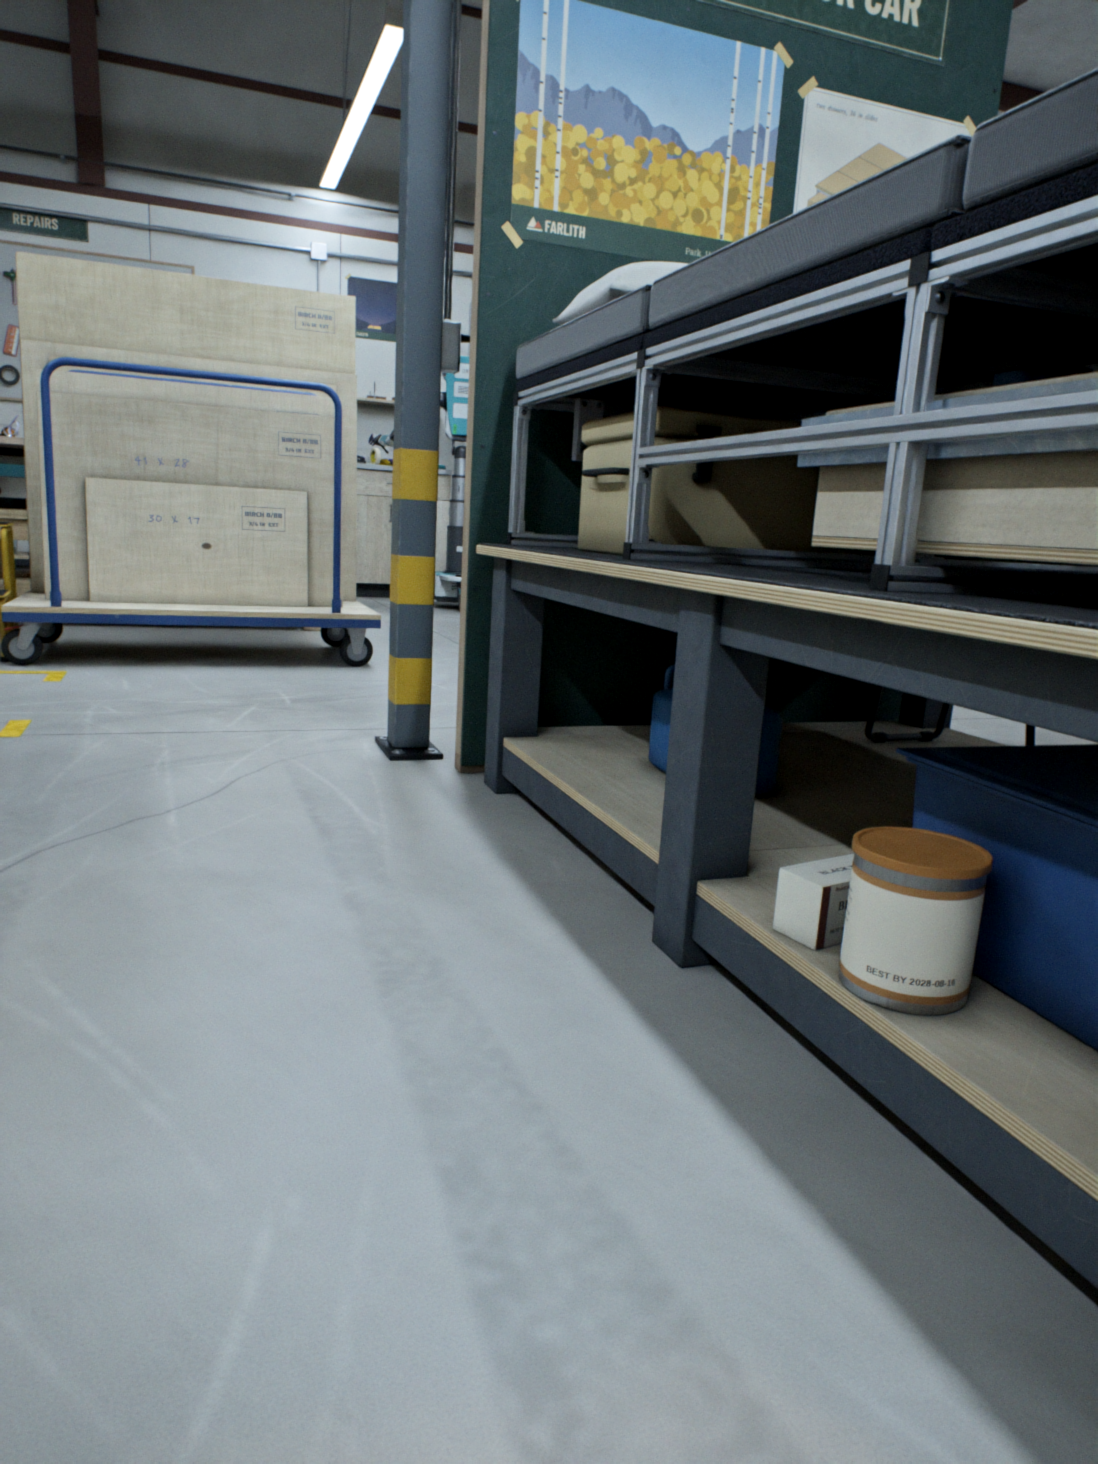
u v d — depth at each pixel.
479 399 2.043
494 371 2.041
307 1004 1.142
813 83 2.135
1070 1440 0.636
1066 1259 0.735
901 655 0.892
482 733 2.209
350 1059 1.032
